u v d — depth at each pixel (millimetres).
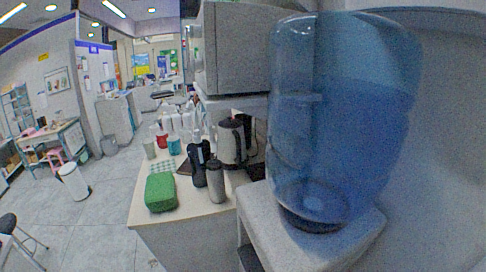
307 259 258
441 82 177
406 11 149
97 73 2346
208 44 397
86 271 753
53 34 1420
